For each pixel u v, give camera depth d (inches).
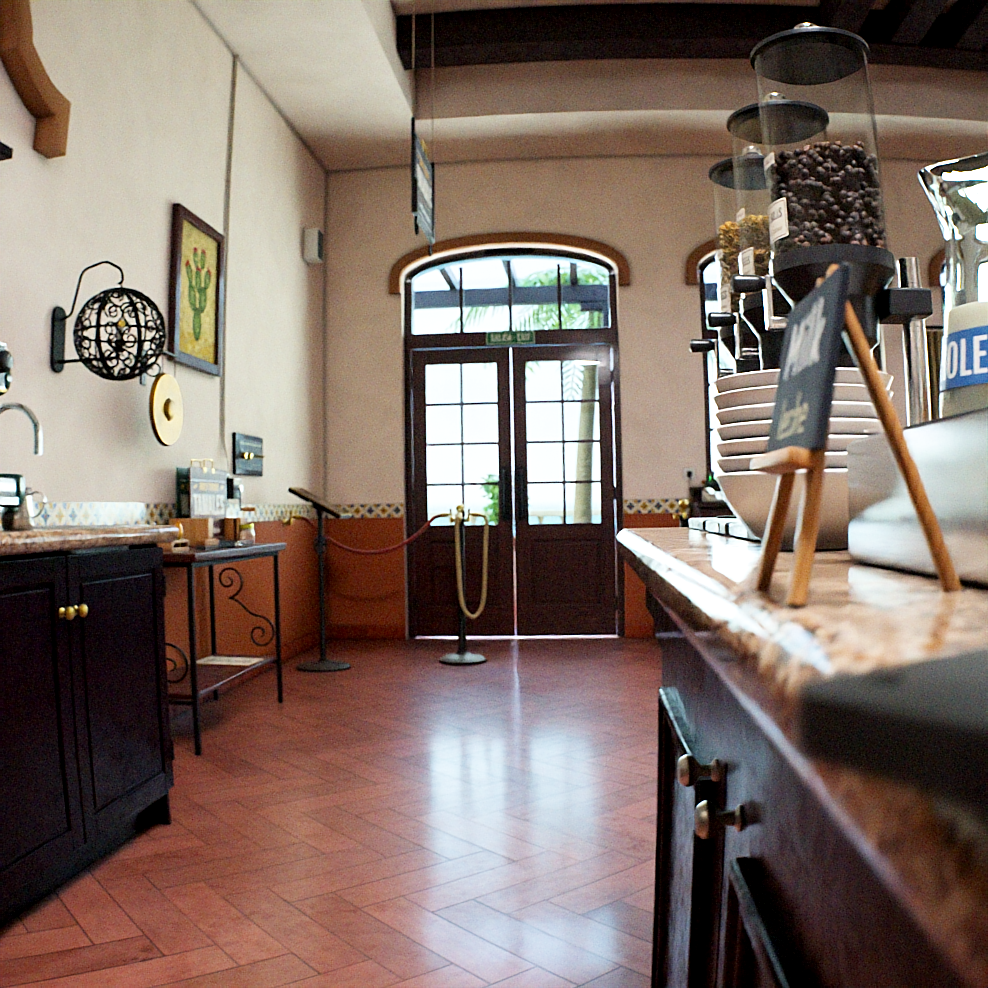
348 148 259.26
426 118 240.55
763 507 27.55
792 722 9.78
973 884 4.71
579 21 209.79
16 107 113.35
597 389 271.51
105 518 143.00
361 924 79.99
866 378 14.03
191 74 173.17
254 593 213.16
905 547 17.64
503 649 250.55
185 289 173.22
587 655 236.90
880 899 11.26
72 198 130.80
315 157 265.11
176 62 165.56
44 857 76.63
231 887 87.68
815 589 15.33
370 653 246.12
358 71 209.34
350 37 191.85
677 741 42.22
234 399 202.62
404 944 75.90
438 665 226.11
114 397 146.76
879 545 19.35
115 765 92.45
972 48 198.58
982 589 13.91
